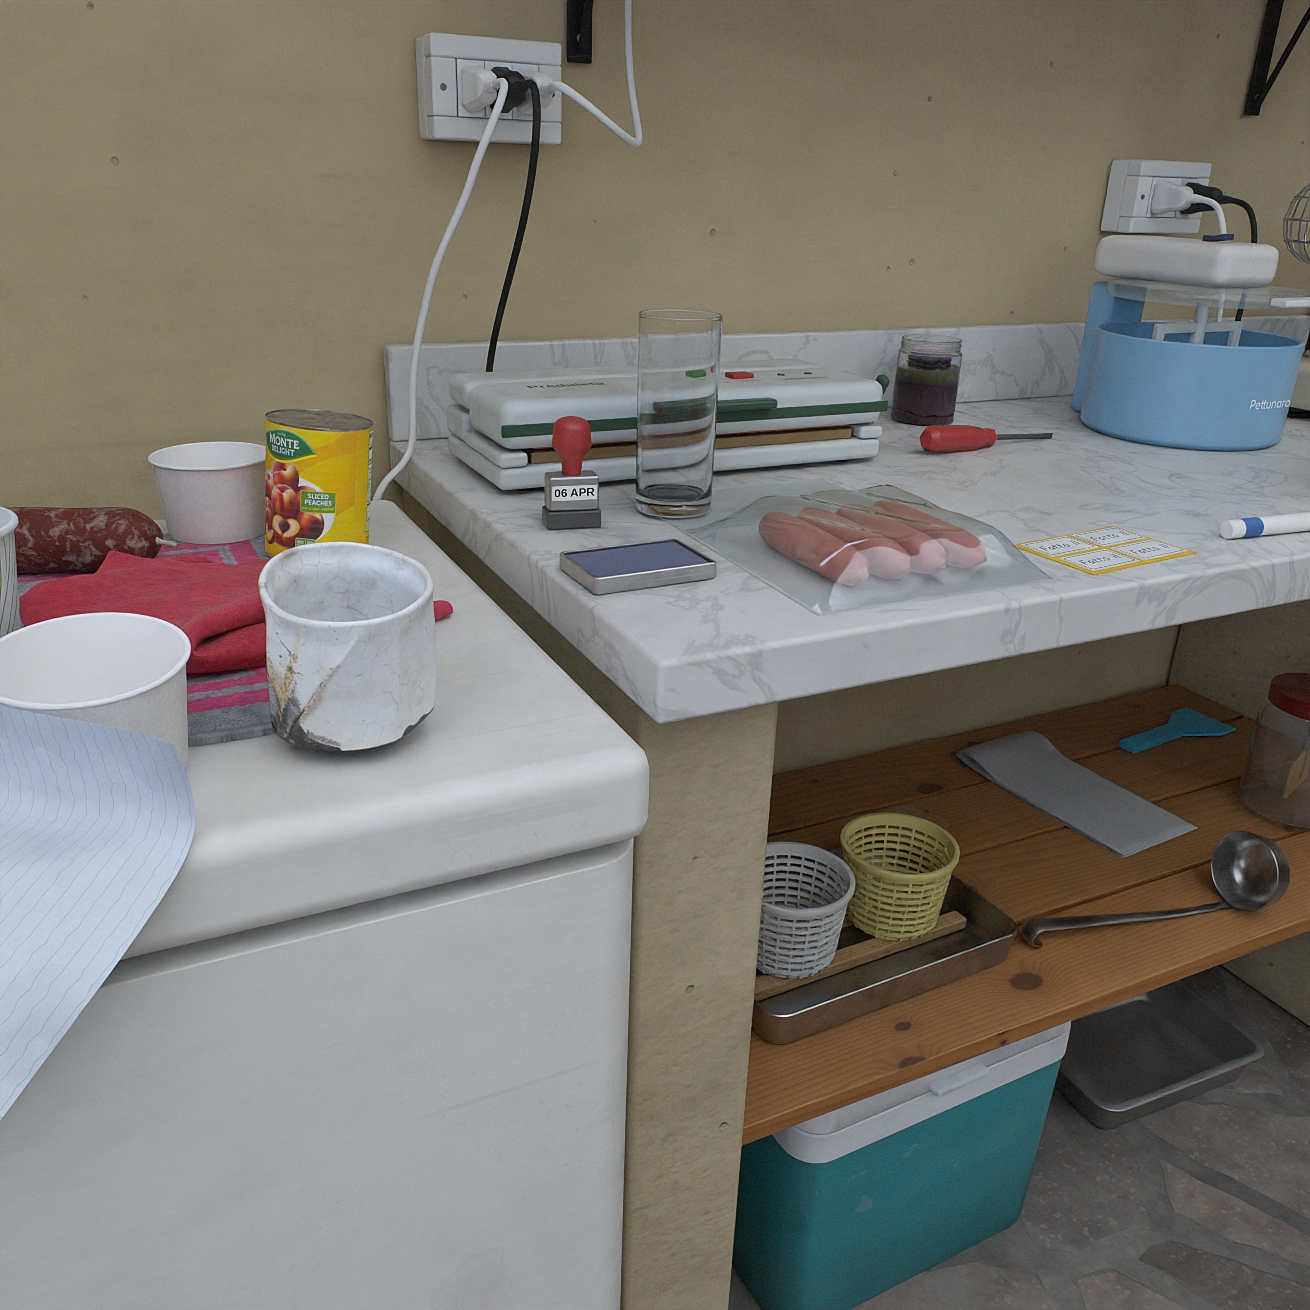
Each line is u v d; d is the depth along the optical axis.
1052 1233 1.330
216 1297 0.601
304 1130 0.586
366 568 0.591
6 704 0.489
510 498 0.925
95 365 0.981
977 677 1.618
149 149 0.941
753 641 0.657
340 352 1.067
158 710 0.517
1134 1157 1.439
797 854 1.129
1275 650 1.629
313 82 0.976
